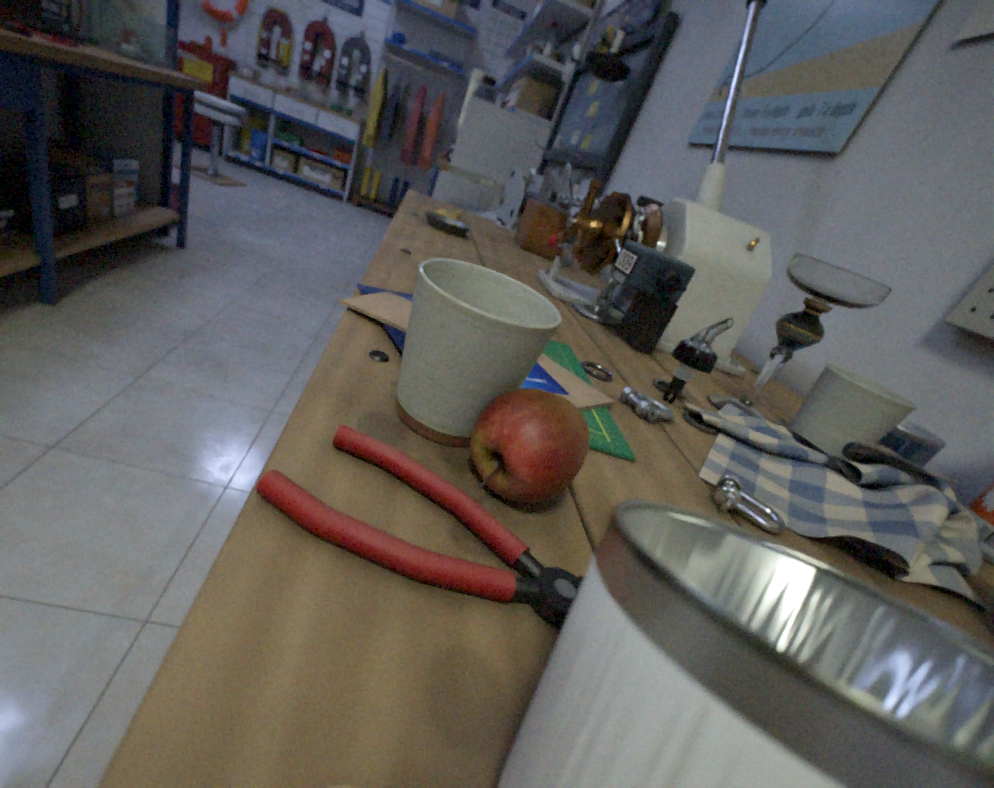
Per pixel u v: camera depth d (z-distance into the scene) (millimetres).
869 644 130
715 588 150
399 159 6193
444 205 1447
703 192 789
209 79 5405
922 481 433
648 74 1740
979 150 650
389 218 6161
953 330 624
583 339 636
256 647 155
